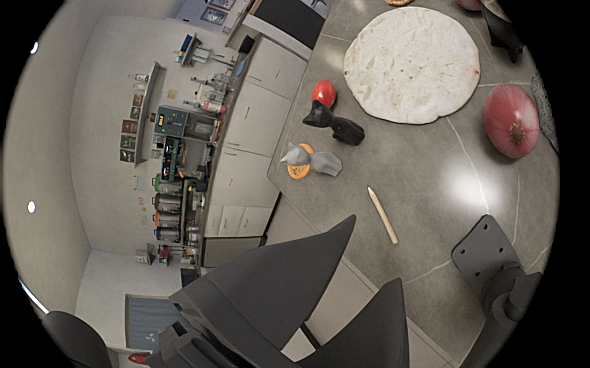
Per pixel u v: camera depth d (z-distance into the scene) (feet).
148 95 3.837
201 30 3.822
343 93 0.945
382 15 0.597
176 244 7.122
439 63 0.390
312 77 1.232
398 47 0.563
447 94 0.391
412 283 0.462
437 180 0.469
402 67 0.569
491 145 0.251
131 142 4.037
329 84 0.913
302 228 5.263
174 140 4.298
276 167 1.515
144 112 3.997
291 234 5.679
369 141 0.776
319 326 3.736
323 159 0.838
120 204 4.873
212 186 4.699
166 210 5.512
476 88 0.269
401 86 0.596
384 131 0.703
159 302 4.746
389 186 0.661
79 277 2.478
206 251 5.598
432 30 0.356
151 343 2.741
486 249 0.215
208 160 4.480
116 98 3.377
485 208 0.268
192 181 5.985
